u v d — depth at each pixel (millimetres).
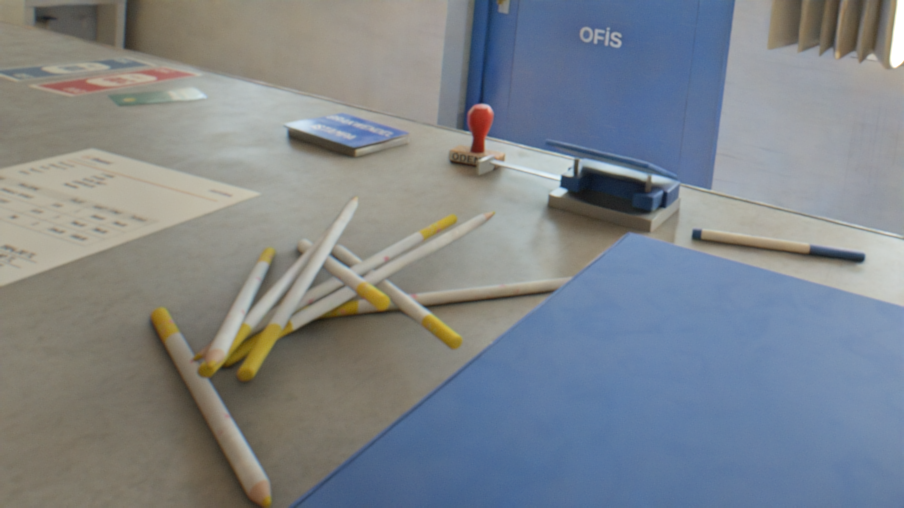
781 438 320
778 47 1828
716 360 373
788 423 331
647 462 295
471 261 552
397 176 703
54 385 368
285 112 858
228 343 366
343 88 2471
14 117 732
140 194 593
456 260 551
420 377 410
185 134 745
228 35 2633
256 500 310
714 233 642
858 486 297
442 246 518
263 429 356
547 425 310
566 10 2357
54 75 888
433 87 2351
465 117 2479
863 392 361
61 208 553
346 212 532
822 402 349
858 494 292
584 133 2357
